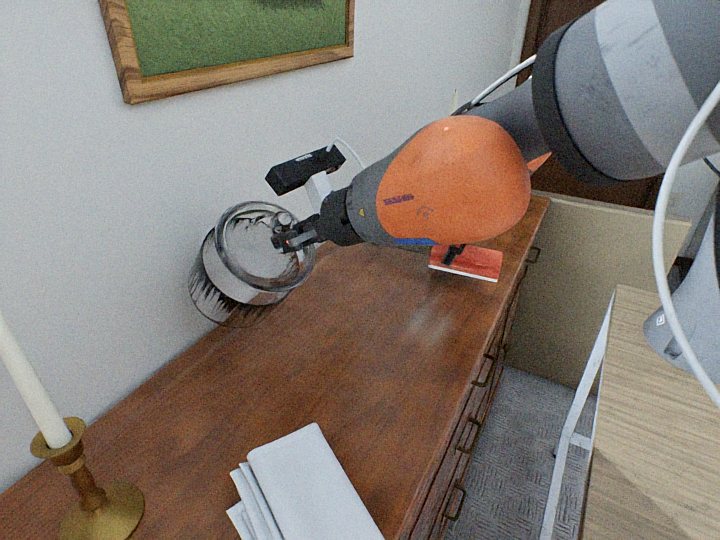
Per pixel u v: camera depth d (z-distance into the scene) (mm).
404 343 824
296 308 915
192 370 765
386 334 846
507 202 392
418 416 683
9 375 572
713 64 258
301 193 1049
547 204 1373
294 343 824
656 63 273
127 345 721
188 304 817
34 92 515
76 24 535
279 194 543
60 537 526
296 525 486
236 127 808
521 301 1717
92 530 521
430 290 972
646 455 762
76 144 570
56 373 627
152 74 626
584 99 306
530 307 1713
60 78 534
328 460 550
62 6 517
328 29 958
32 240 553
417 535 799
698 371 269
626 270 1437
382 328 861
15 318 560
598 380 1759
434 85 1636
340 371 763
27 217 542
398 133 1460
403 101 1428
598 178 354
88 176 594
